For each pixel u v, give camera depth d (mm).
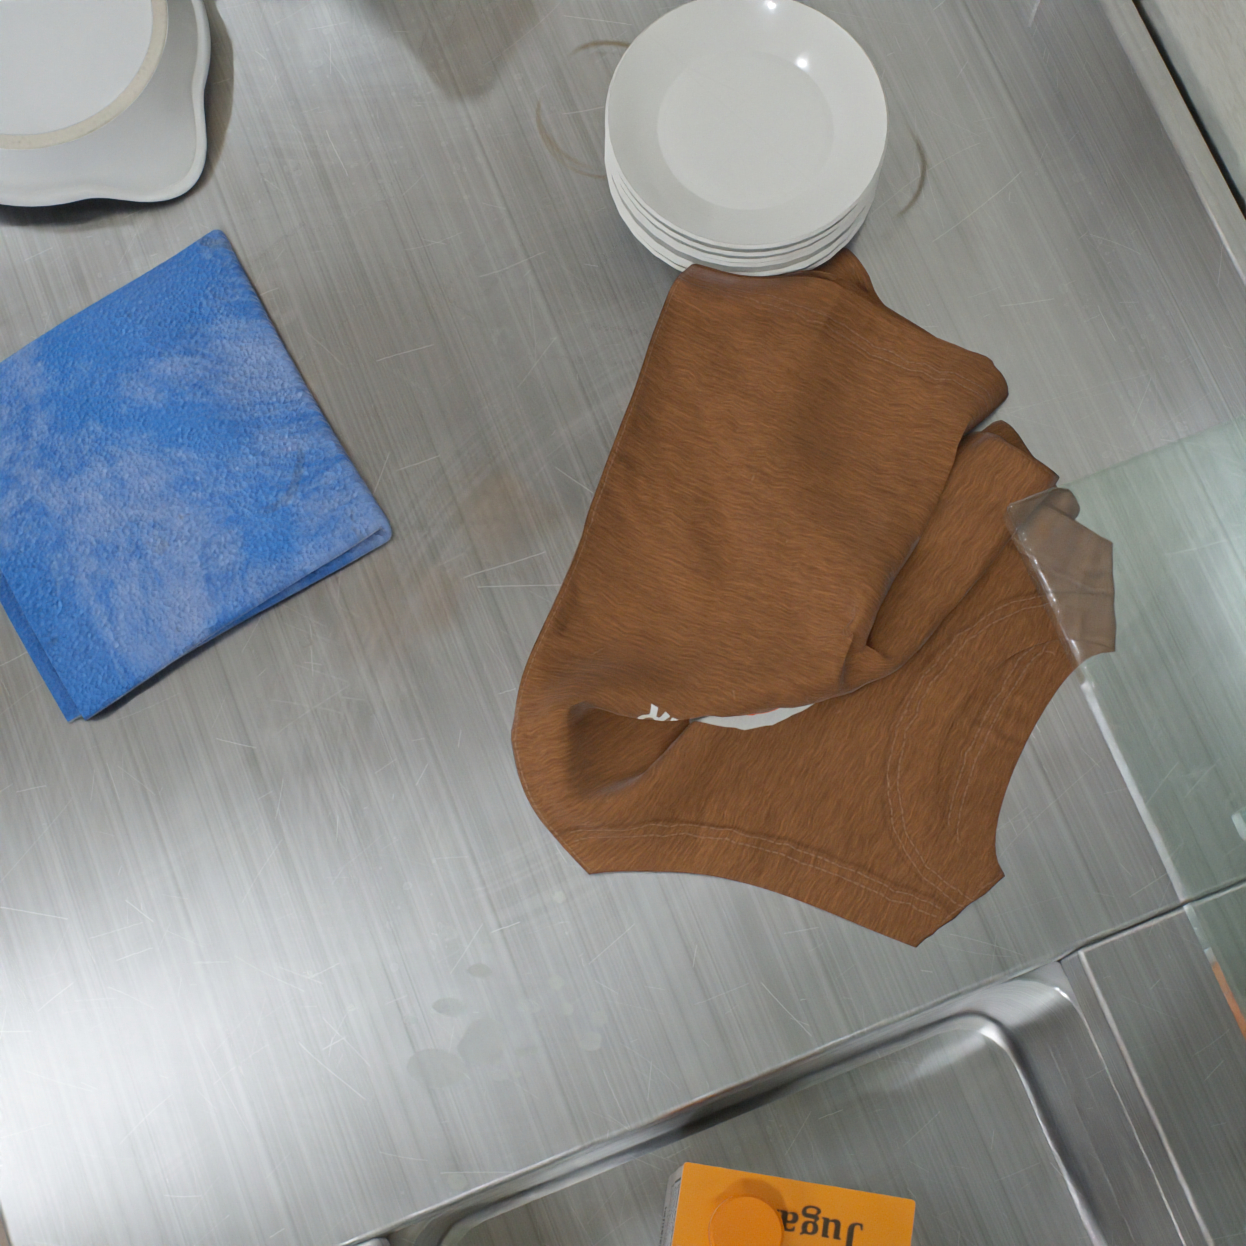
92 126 1055
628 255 1084
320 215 1087
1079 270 1084
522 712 1003
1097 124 1079
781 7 1058
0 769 1009
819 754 1013
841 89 1052
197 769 1010
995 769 1014
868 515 1024
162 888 995
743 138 1049
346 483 1037
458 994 984
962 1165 1157
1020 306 1079
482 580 1037
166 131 1078
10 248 1081
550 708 993
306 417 1048
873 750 1014
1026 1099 1167
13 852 999
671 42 1055
